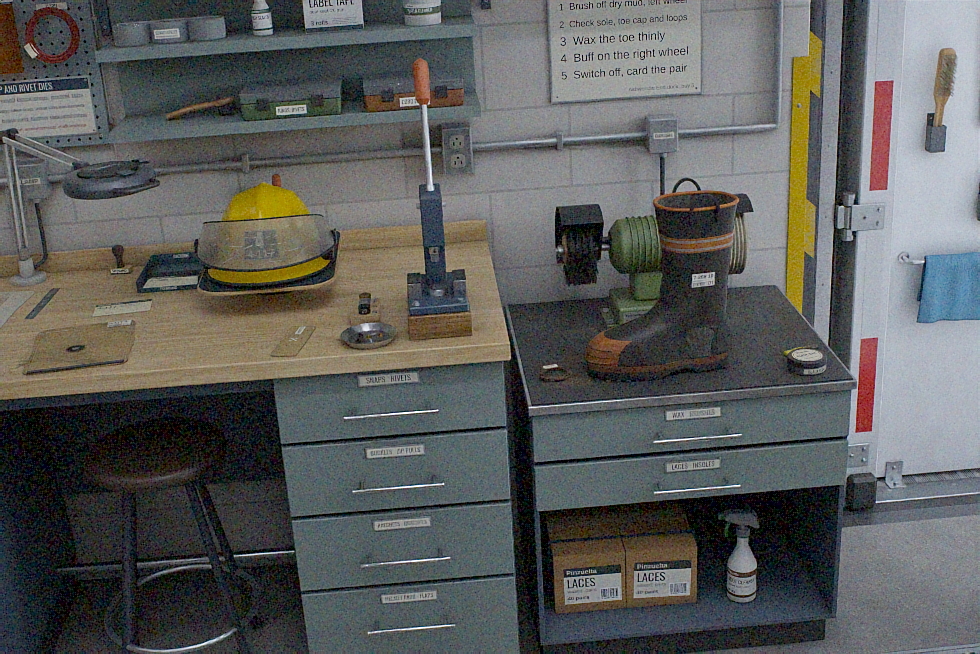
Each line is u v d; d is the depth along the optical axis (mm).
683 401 2636
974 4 3160
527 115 3016
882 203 3223
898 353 3509
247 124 2772
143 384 2448
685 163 3088
